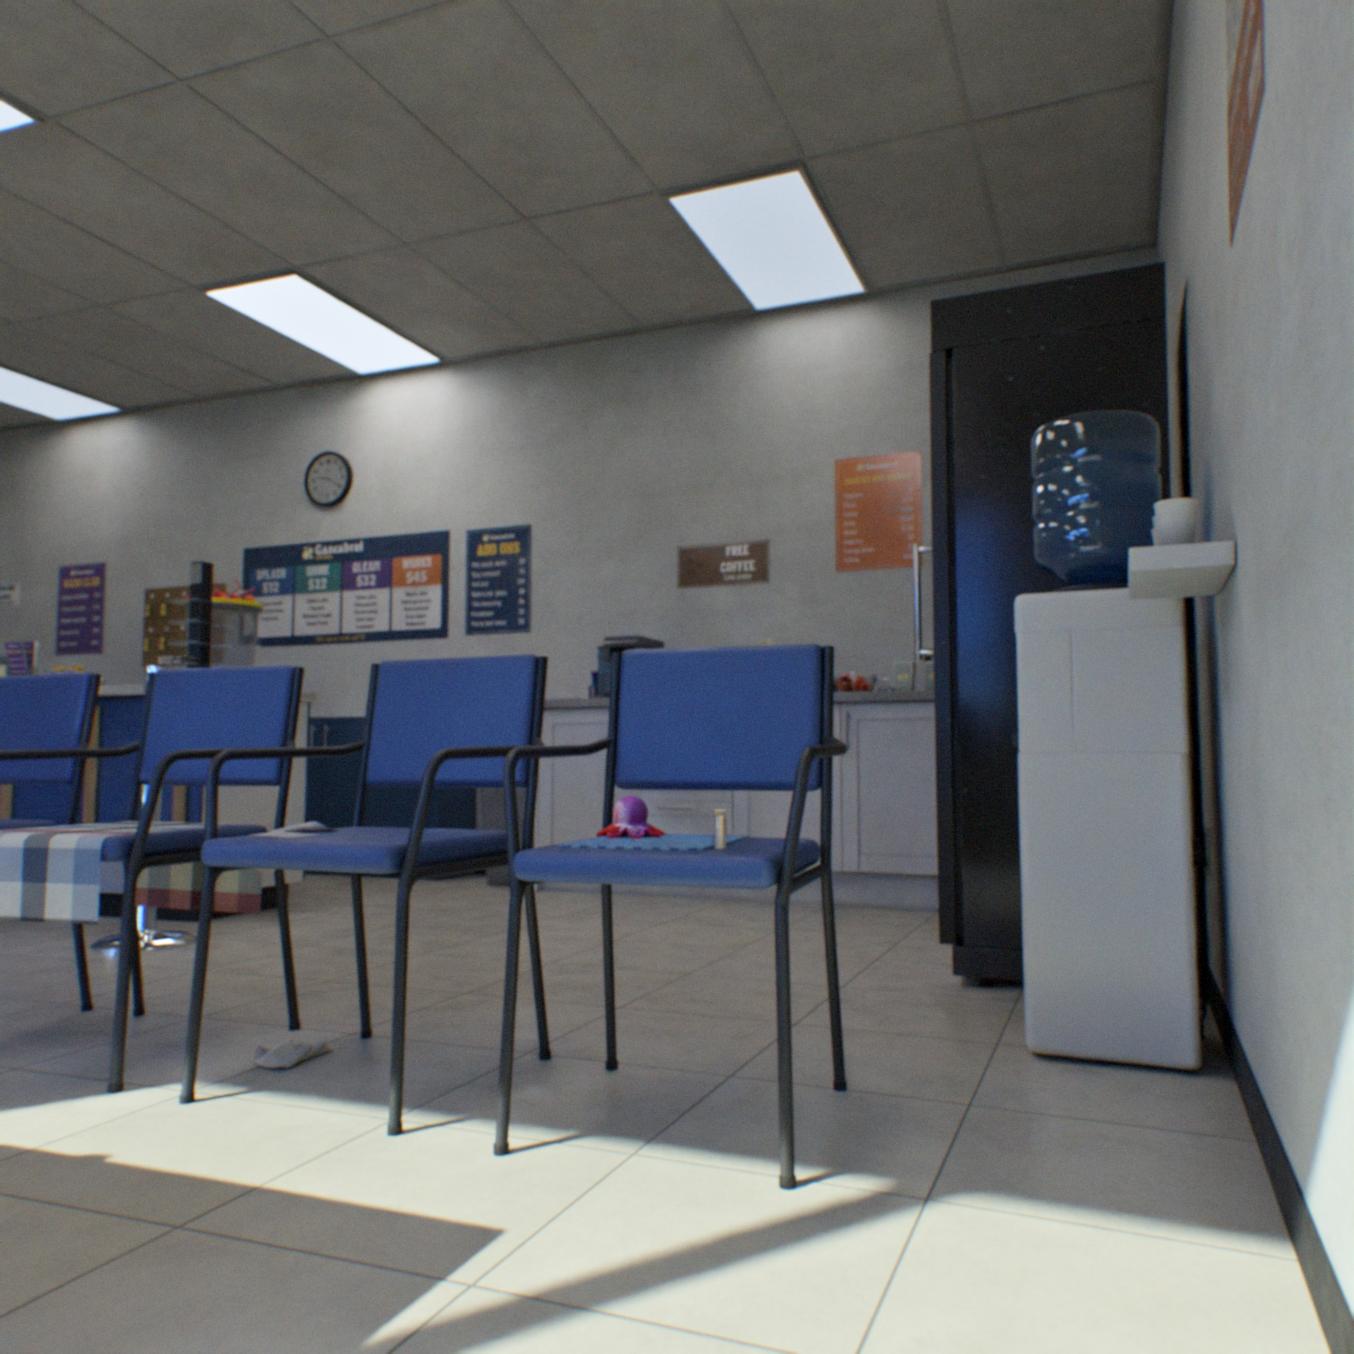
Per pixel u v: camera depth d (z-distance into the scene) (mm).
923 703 4541
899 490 5232
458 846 2037
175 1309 1257
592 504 5858
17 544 7500
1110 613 2276
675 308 5517
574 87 3726
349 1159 1710
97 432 7292
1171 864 2200
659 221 4638
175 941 3654
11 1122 1909
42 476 7456
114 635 7107
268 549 6677
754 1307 1249
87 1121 1907
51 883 2136
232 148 4119
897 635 5187
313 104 3842
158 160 4209
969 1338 1187
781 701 2106
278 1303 1266
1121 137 4046
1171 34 3482
